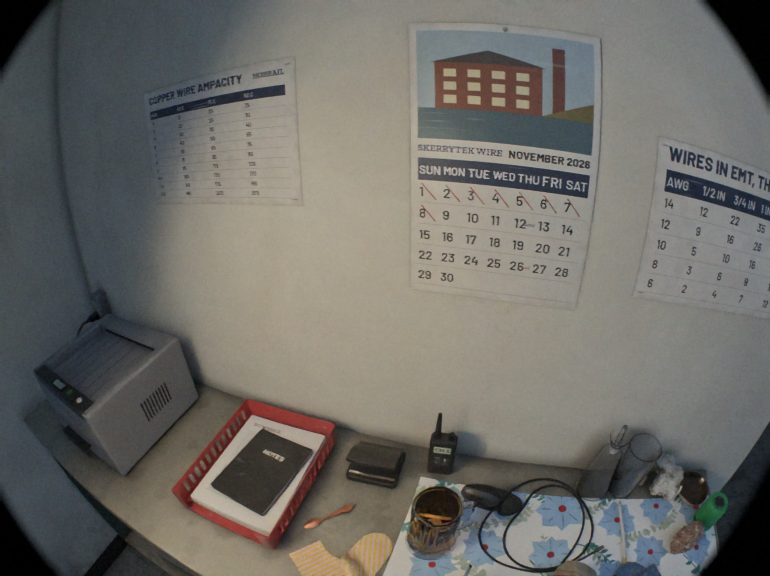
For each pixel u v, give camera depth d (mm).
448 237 651
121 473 726
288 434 897
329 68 587
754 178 394
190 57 649
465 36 495
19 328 855
